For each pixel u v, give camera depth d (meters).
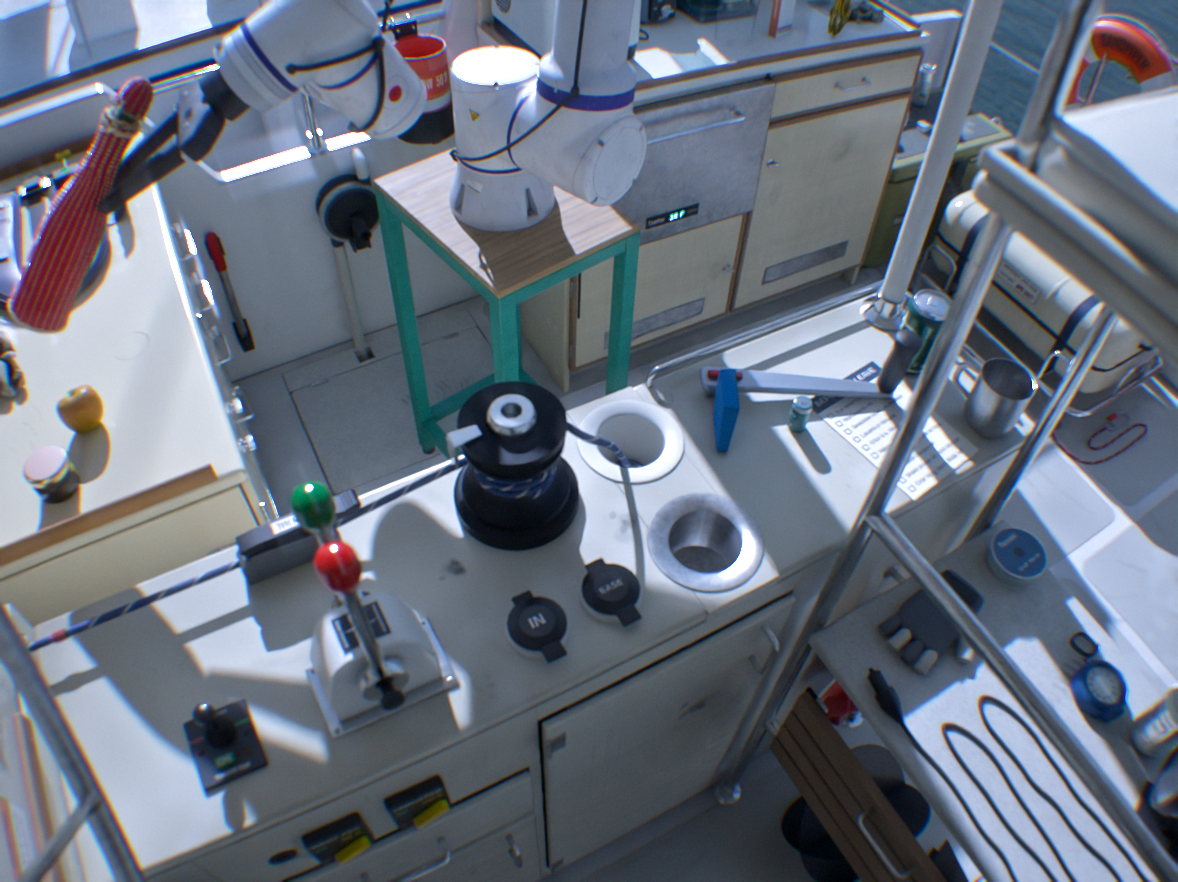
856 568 1.165
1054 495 2.263
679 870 1.629
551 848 1.403
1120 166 0.524
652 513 1.076
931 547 1.300
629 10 1.205
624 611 0.966
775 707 1.351
